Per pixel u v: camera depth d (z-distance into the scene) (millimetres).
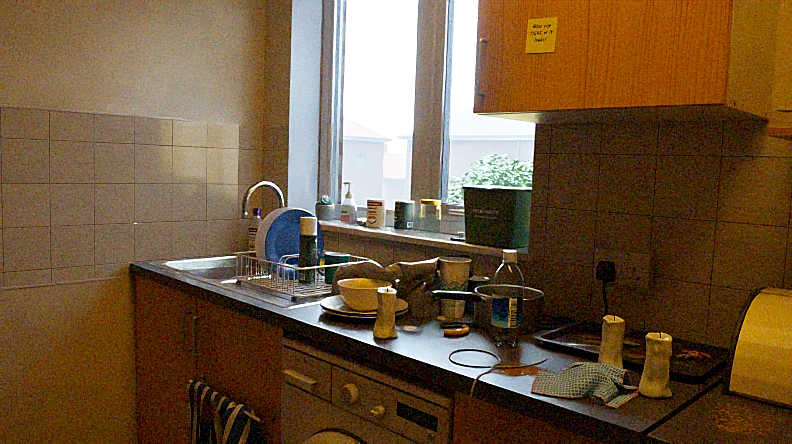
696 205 1468
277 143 2682
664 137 1516
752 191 1380
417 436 1333
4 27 2012
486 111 1500
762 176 1364
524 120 1650
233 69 2626
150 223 2431
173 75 2442
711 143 1438
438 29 2256
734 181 1406
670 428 990
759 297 1224
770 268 1360
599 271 1591
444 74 2253
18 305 2120
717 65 1126
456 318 1688
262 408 1786
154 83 2391
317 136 2725
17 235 2099
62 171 2184
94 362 2322
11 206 2078
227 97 2619
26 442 2173
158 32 2383
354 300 1635
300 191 2687
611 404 1081
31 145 2105
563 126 1711
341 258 1998
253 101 2709
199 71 2518
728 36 1114
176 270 2245
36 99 2103
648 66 1217
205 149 2569
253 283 1980
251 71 2688
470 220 1957
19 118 2071
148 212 2422
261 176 2773
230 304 1848
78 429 2300
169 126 2450
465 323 1615
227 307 1862
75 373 2276
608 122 1606
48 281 2183
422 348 1395
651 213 1547
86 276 2275
